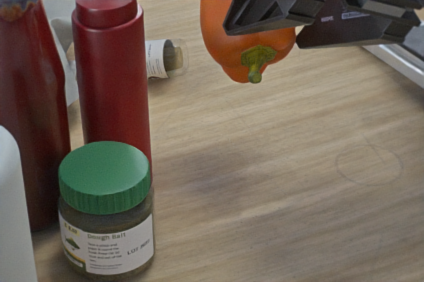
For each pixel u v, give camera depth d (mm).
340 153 911
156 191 870
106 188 736
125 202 740
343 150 914
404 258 798
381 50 1031
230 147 920
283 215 843
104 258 760
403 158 904
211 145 922
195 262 798
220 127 945
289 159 905
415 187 870
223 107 971
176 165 899
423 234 821
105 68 782
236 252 807
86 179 745
